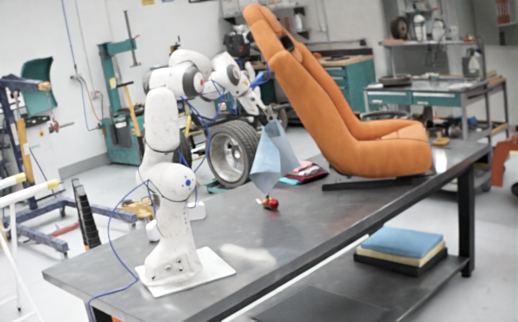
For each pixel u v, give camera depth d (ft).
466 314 9.463
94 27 24.632
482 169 14.542
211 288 6.409
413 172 8.194
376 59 23.755
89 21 24.418
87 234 9.346
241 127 17.415
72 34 24.040
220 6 28.783
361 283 10.344
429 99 13.658
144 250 7.850
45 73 23.394
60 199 19.044
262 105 7.943
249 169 17.326
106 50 24.471
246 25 27.976
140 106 24.671
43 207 18.534
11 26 22.225
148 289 6.671
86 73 24.843
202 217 8.637
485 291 10.018
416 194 8.308
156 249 6.766
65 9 23.581
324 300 9.997
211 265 6.899
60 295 13.400
